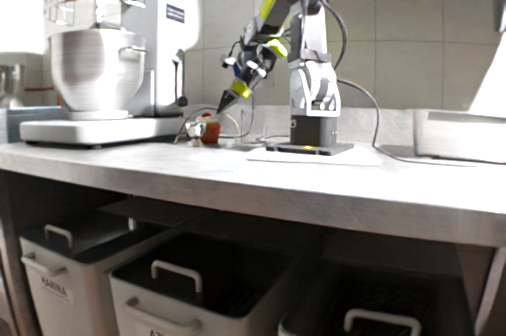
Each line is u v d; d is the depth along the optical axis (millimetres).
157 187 489
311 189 390
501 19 744
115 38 781
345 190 387
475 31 818
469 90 854
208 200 452
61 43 755
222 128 1206
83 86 782
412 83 926
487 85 828
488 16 791
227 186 436
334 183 423
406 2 892
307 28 649
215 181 443
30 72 1610
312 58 646
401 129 943
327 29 1012
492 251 838
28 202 995
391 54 940
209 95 1233
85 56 757
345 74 1011
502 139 585
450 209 321
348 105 1021
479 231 310
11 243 847
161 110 1019
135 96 1029
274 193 409
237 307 1059
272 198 411
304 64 645
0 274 906
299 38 629
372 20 947
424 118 651
